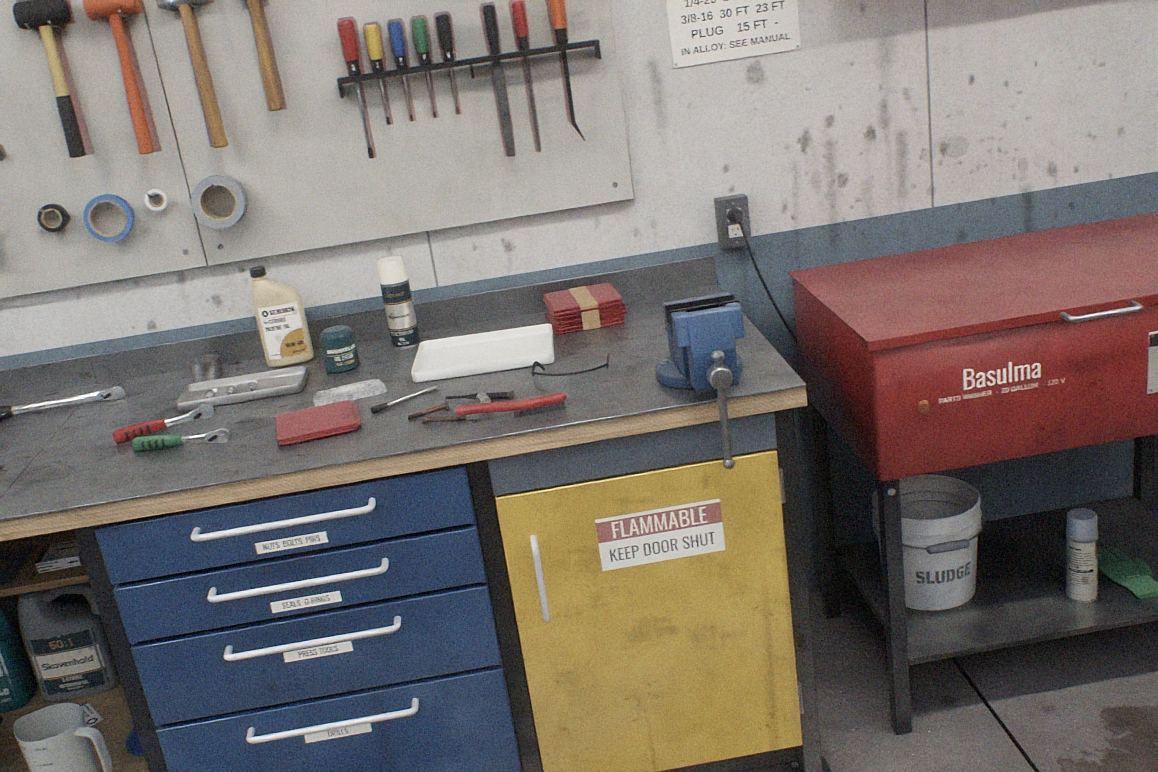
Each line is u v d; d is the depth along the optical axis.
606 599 2.295
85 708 2.820
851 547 3.035
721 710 2.405
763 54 2.734
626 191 2.782
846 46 2.752
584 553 2.258
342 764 2.353
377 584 2.233
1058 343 2.327
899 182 2.870
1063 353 2.335
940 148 2.854
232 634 2.235
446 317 2.849
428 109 2.674
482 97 2.678
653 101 2.747
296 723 2.312
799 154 2.823
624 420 2.169
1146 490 3.050
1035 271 2.549
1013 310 2.330
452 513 2.202
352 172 2.702
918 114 2.821
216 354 2.745
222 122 2.637
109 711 2.800
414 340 2.742
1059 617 2.618
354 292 2.818
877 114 2.811
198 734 2.297
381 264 2.678
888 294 2.539
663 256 2.865
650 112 2.754
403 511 2.191
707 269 2.878
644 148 2.779
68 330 2.777
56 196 2.651
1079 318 2.260
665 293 2.873
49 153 2.620
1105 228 2.788
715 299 2.169
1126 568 2.745
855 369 2.413
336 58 2.618
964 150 2.862
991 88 2.819
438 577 2.242
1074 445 2.404
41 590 2.938
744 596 2.325
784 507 2.291
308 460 2.163
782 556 2.305
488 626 2.287
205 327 2.804
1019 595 2.722
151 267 2.724
